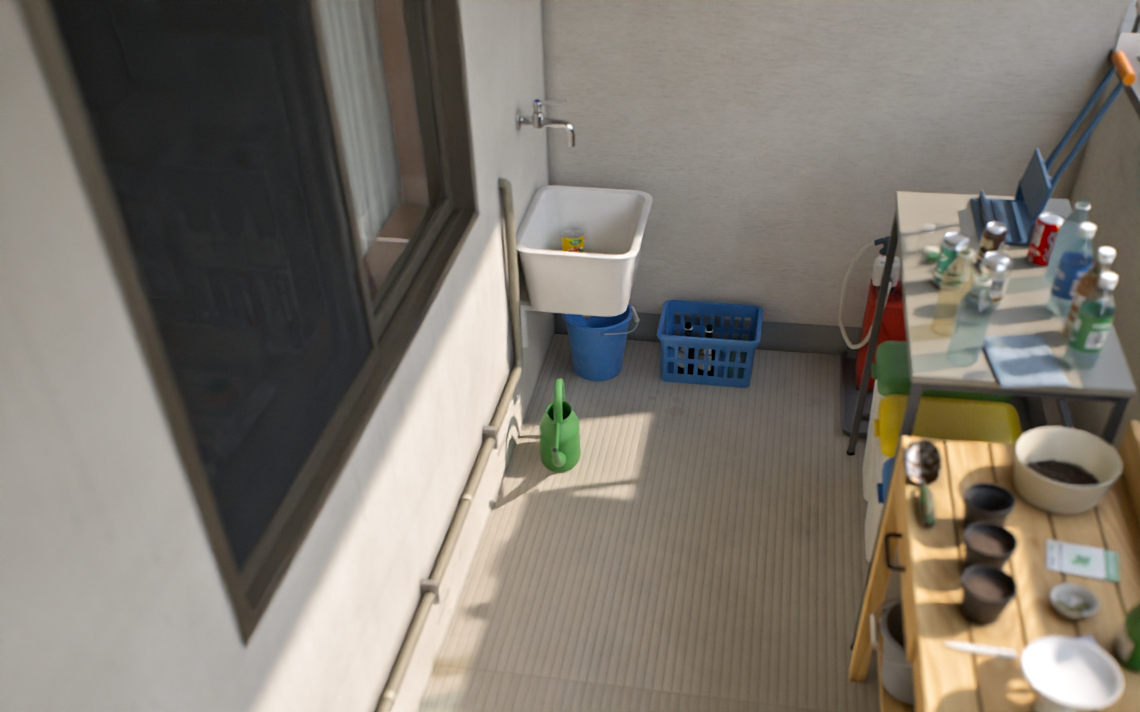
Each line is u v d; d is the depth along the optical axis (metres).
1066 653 1.844
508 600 3.192
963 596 2.000
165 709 1.560
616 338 3.933
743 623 3.117
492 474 3.446
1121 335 3.000
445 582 3.005
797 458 3.695
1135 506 2.250
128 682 1.456
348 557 2.223
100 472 1.344
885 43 3.425
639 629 3.100
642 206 3.659
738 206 3.844
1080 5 3.278
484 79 2.912
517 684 2.950
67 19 1.252
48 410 1.235
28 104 1.156
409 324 2.487
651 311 4.175
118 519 1.392
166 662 1.548
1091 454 2.313
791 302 4.059
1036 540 2.187
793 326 4.121
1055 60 3.386
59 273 1.231
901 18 3.372
